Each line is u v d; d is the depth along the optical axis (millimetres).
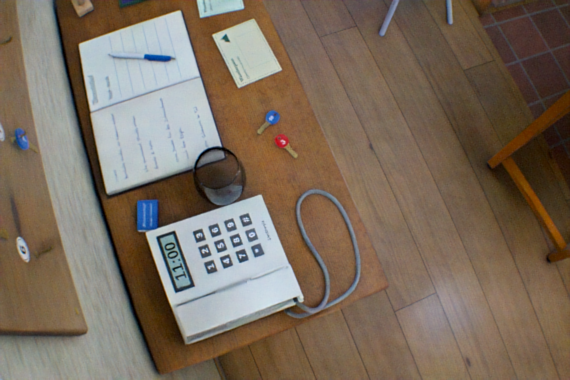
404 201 1852
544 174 1901
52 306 455
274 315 838
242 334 827
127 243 863
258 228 848
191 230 827
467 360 1692
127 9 998
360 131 1924
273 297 775
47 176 647
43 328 414
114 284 796
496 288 1769
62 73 930
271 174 906
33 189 521
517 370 1682
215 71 960
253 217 853
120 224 872
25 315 386
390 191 1862
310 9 2073
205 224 834
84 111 930
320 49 2019
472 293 1762
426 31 2064
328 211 890
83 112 930
